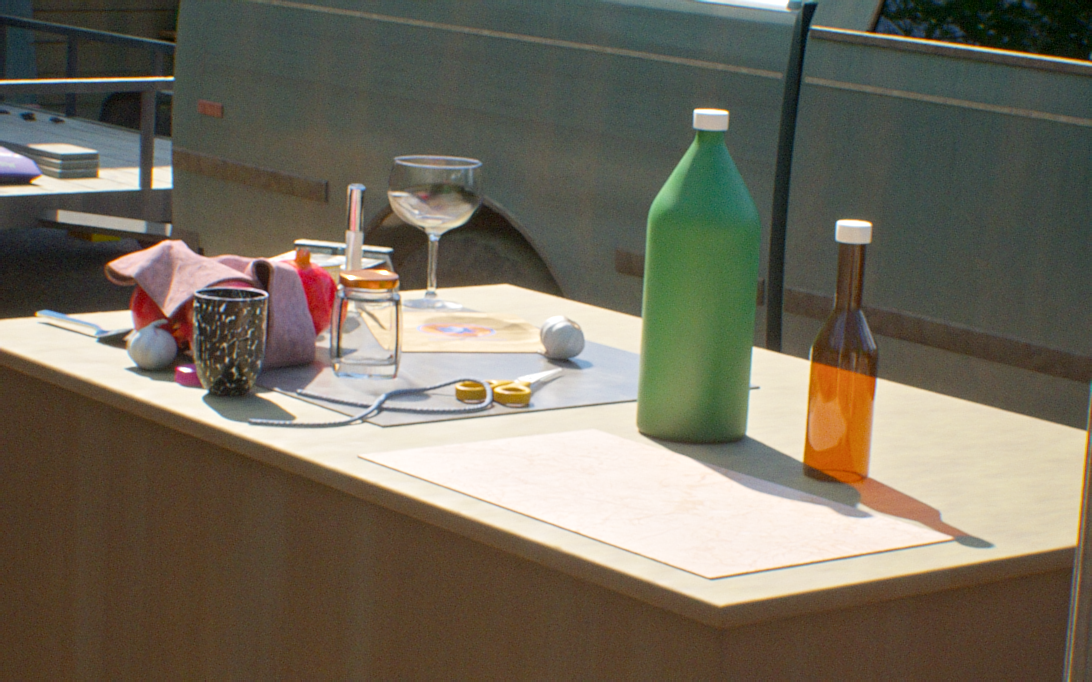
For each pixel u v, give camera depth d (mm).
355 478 2557
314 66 6338
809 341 5189
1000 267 4809
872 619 2325
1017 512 2550
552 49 5705
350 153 6248
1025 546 2426
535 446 2704
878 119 5017
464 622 2479
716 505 2506
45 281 9868
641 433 2799
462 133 5933
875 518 2489
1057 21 5504
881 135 5013
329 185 6322
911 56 4960
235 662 2772
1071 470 2736
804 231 5170
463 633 2482
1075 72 4671
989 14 5383
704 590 2231
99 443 2946
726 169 2743
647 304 2769
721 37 5333
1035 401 4778
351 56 6230
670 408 2758
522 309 3473
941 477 2675
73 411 2983
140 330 2979
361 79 6203
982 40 5383
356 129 6224
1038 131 4735
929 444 2820
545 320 3405
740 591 2234
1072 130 4679
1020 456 2787
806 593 2245
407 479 2550
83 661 3006
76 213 8563
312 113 6351
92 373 2942
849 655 2316
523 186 5789
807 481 2629
